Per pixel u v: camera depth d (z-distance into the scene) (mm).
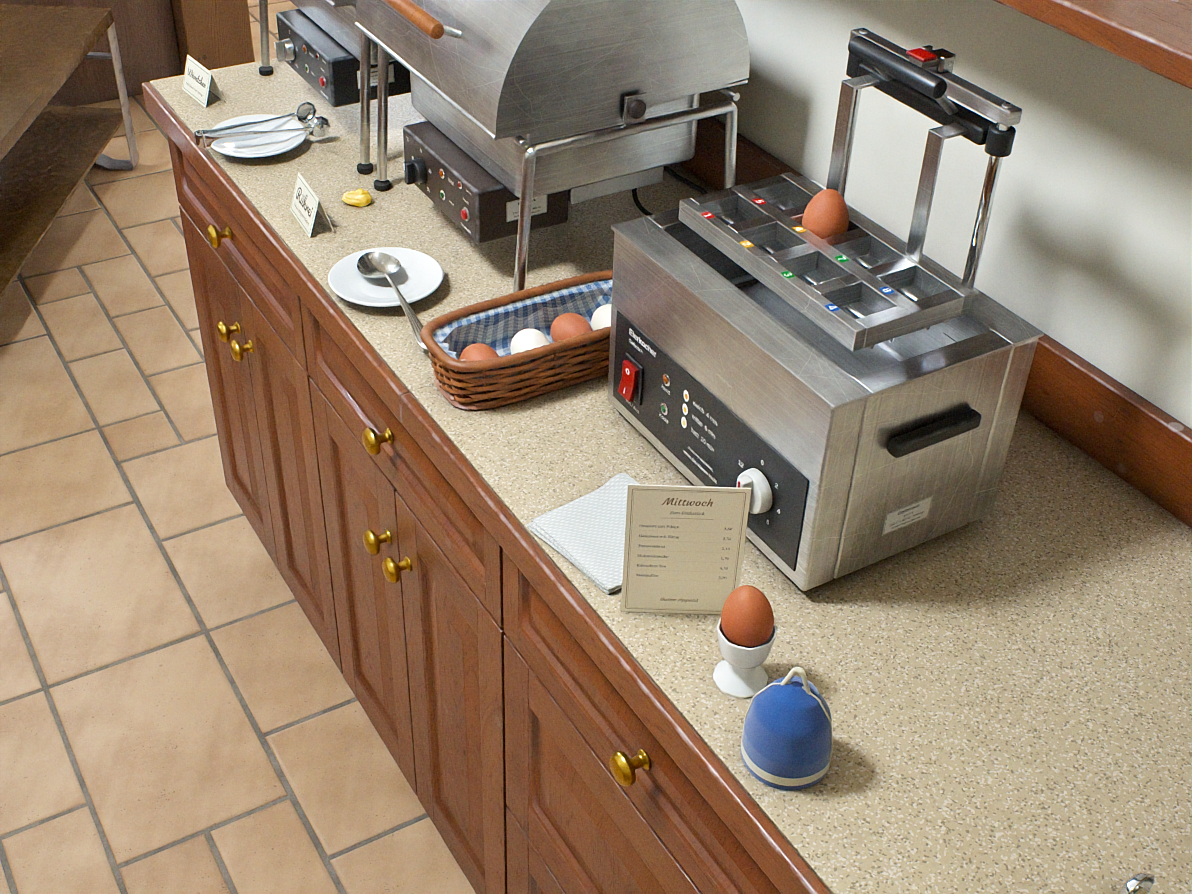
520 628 1491
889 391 1187
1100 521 1402
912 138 1606
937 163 1222
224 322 2182
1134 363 1421
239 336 2211
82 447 2918
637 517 1211
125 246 3587
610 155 1655
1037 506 1418
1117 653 1255
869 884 1053
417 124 1789
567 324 1570
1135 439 1423
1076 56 1370
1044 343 1495
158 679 2410
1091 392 1456
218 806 2201
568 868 1585
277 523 2375
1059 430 1512
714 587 1259
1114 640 1268
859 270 1266
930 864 1069
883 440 1221
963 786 1130
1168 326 1370
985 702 1203
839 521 1254
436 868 2121
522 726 1577
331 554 2111
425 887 2094
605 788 1411
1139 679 1230
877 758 1151
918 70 1201
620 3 1506
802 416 1202
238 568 2638
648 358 1407
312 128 2008
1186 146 1292
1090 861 1076
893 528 1306
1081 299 1457
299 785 2238
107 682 2401
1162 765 1153
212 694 2386
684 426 1384
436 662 1814
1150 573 1342
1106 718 1193
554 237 1833
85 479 2835
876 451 1225
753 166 1858
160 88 2174
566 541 1342
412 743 2027
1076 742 1171
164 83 2190
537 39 1477
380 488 1785
